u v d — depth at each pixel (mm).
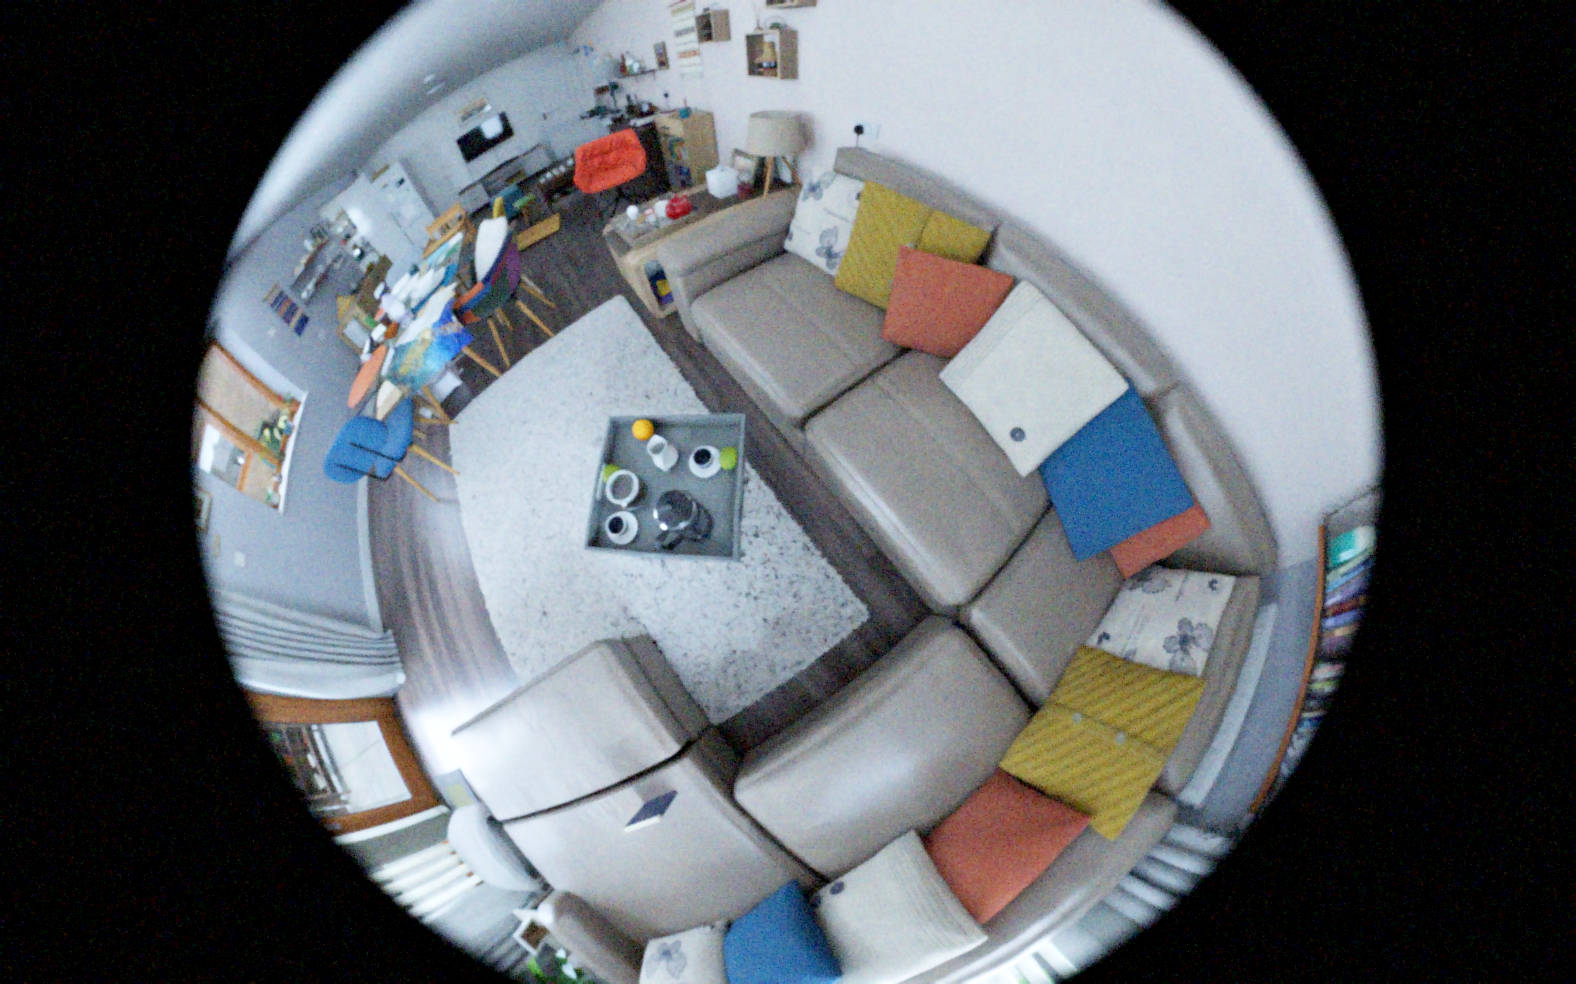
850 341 1181
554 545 1294
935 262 867
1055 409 787
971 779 605
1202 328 518
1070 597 803
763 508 1377
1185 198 334
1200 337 540
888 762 661
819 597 1233
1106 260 730
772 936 261
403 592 1151
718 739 941
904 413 1063
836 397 1164
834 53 836
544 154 3343
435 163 2159
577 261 2166
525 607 1185
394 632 1036
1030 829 329
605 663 794
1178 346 638
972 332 982
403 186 1796
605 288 1984
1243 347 388
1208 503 526
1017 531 914
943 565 892
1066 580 826
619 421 1010
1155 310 661
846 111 1097
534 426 1539
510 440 1512
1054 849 242
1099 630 715
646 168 2365
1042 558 869
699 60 1300
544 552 1287
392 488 1419
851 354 1166
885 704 747
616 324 1797
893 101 901
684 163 2115
